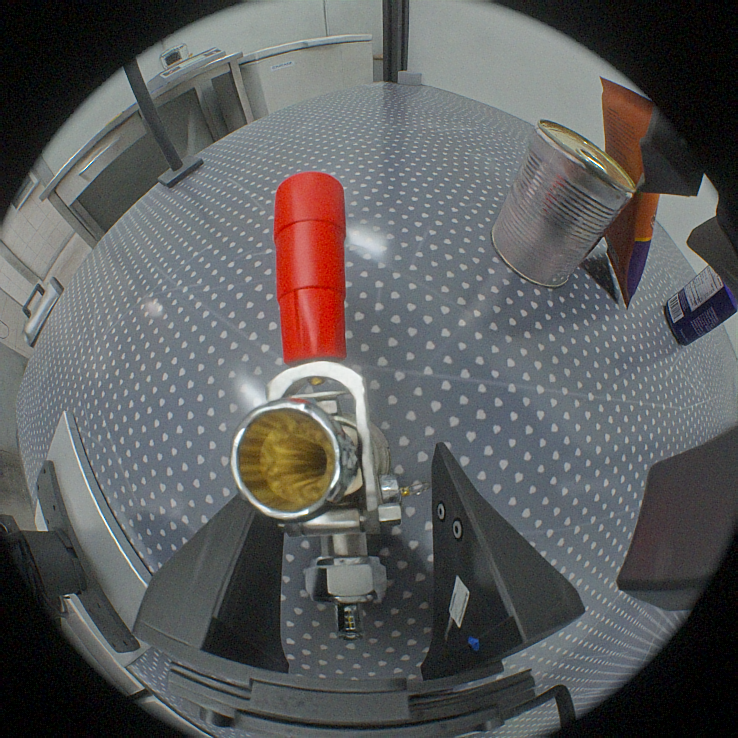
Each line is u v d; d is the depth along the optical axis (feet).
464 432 0.485
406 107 0.917
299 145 0.785
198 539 0.174
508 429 0.483
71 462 0.420
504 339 0.534
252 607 0.178
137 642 0.268
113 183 2.454
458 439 0.482
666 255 0.665
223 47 1.471
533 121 0.932
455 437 0.483
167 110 2.122
